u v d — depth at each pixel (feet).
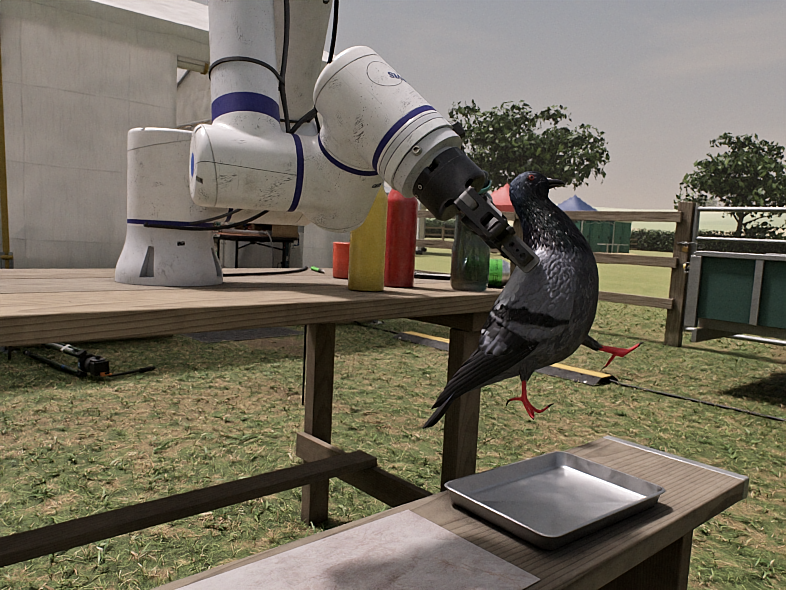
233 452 7.768
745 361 15.799
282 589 2.374
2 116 12.141
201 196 2.513
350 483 5.434
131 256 3.851
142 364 12.412
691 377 13.642
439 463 7.887
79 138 13.457
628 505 3.060
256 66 2.628
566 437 9.174
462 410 4.582
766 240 16.000
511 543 2.829
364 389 11.142
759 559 5.757
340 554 2.650
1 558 3.489
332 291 4.000
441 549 2.734
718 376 14.026
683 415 10.673
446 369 13.168
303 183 2.611
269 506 6.447
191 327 2.968
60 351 12.239
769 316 11.404
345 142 2.502
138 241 3.854
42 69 12.865
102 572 5.102
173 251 3.845
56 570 5.098
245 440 8.368
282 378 11.815
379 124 2.354
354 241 4.073
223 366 12.589
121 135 13.998
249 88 2.593
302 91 3.804
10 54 12.476
